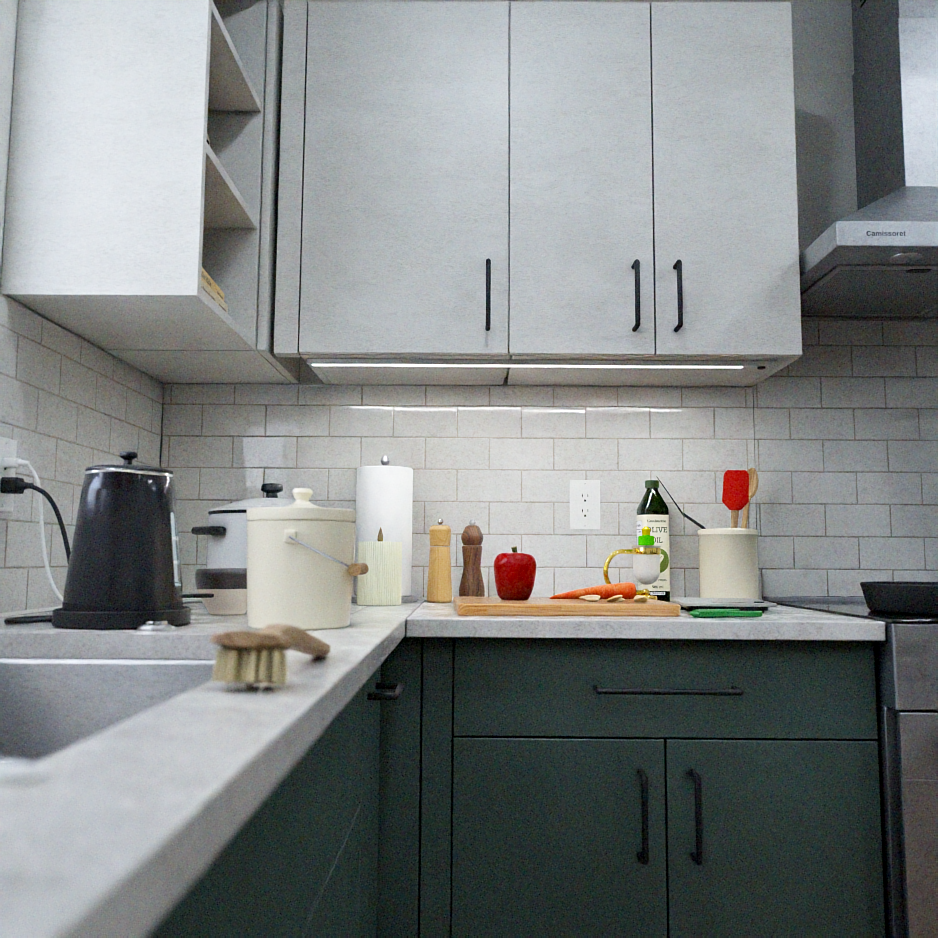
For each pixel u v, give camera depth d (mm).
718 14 1833
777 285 1773
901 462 2056
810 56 2169
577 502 2047
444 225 1790
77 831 315
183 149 1403
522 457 2064
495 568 1623
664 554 1928
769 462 2059
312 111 1817
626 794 1413
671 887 1398
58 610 1180
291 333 1772
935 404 2070
